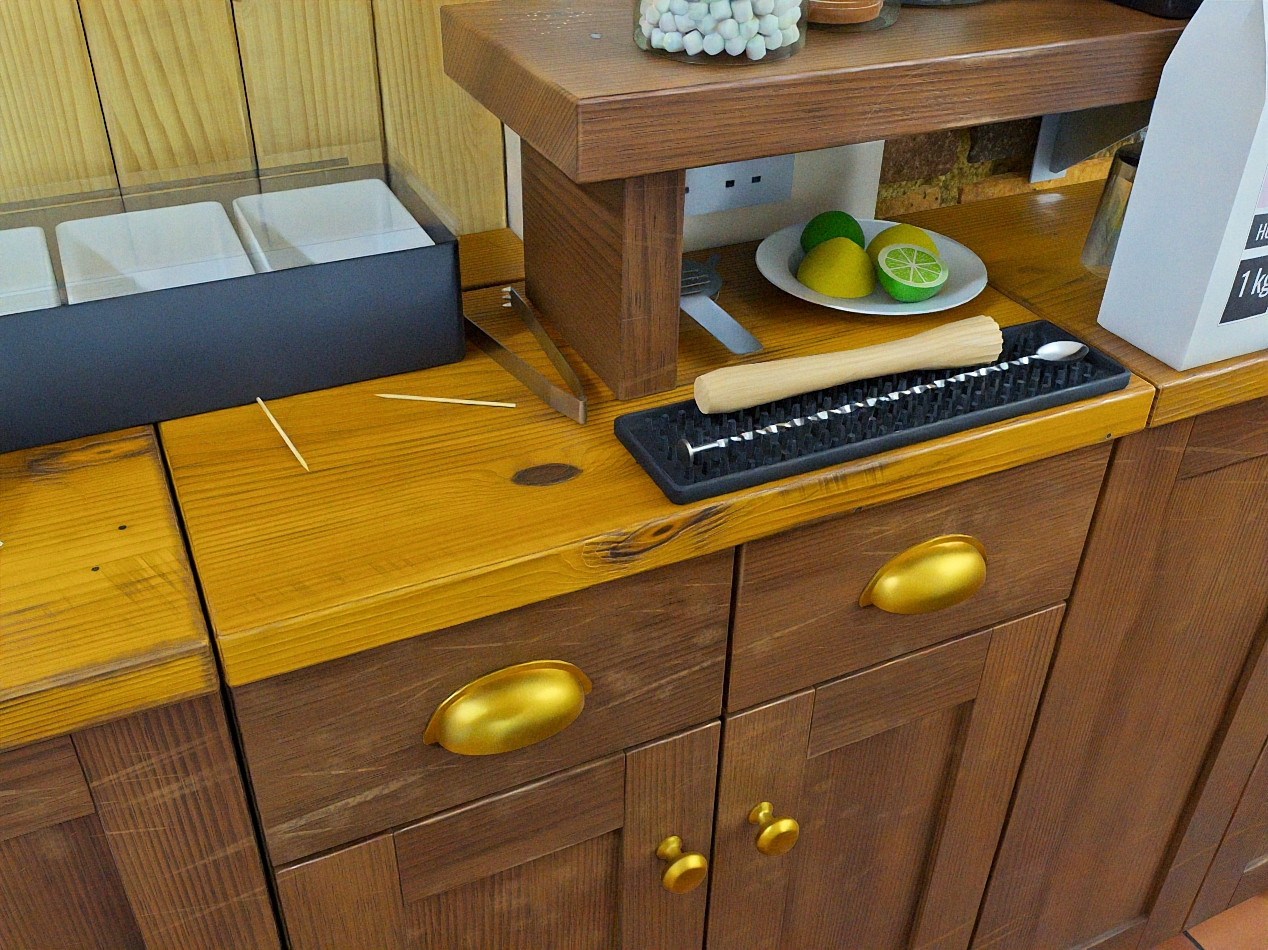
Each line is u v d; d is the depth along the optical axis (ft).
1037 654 3.000
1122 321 2.684
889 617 2.652
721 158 2.123
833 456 2.234
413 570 1.973
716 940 3.048
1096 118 3.269
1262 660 3.567
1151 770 3.689
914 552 2.558
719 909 2.978
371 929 2.444
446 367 2.548
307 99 2.821
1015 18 2.475
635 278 2.292
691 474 2.188
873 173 3.239
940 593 2.544
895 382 2.492
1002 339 2.482
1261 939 4.794
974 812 3.284
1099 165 3.599
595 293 2.419
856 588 2.548
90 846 2.052
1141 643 3.252
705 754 2.622
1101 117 3.253
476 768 2.329
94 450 2.258
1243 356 2.648
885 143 3.206
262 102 2.781
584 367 2.557
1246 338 2.597
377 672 2.093
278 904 2.381
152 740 1.960
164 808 2.045
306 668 2.020
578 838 2.584
